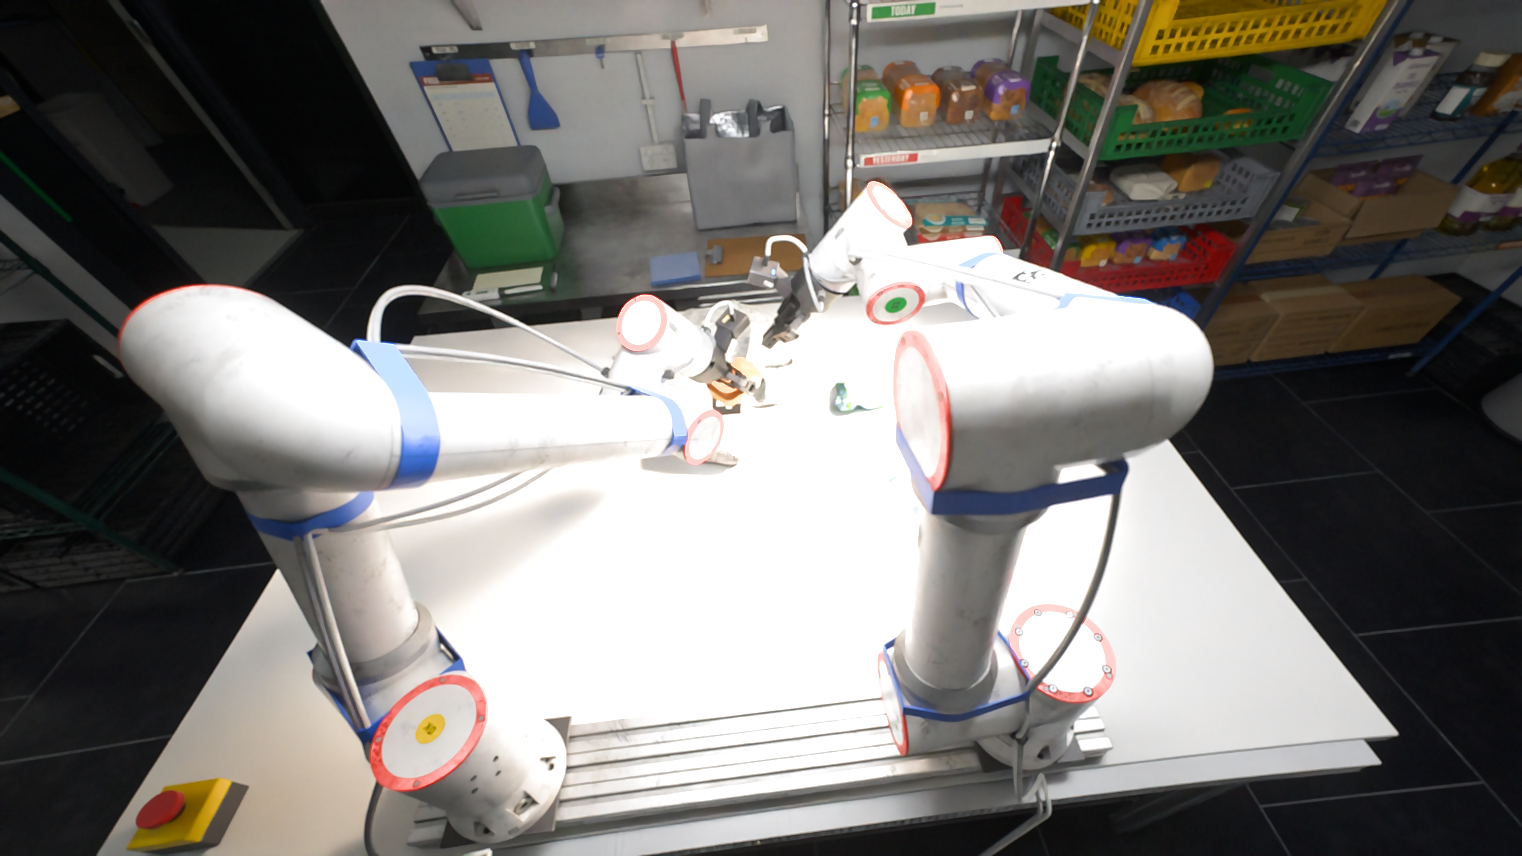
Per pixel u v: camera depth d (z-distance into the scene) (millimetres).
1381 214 2065
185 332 431
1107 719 843
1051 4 1406
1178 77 1937
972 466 372
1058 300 445
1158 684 874
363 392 422
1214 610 951
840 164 2093
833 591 998
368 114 3699
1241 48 1455
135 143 4265
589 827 774
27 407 2025
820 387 1358
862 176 2135
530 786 719
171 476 2269
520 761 695
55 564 2054
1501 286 2311
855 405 1273
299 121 3692
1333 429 2433
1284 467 2304
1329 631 1851
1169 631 929
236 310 454
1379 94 1742
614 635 957
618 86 1829
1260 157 2280
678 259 1783
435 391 1397
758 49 1802
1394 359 2714
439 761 598
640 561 1053
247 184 4543
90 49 4798
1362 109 1788
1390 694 1722
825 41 1772
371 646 630
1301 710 845
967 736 639
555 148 1938
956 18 1808
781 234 1892
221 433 396
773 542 1071
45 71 4510
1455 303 2393
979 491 398
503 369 1445
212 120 3524
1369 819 1520
